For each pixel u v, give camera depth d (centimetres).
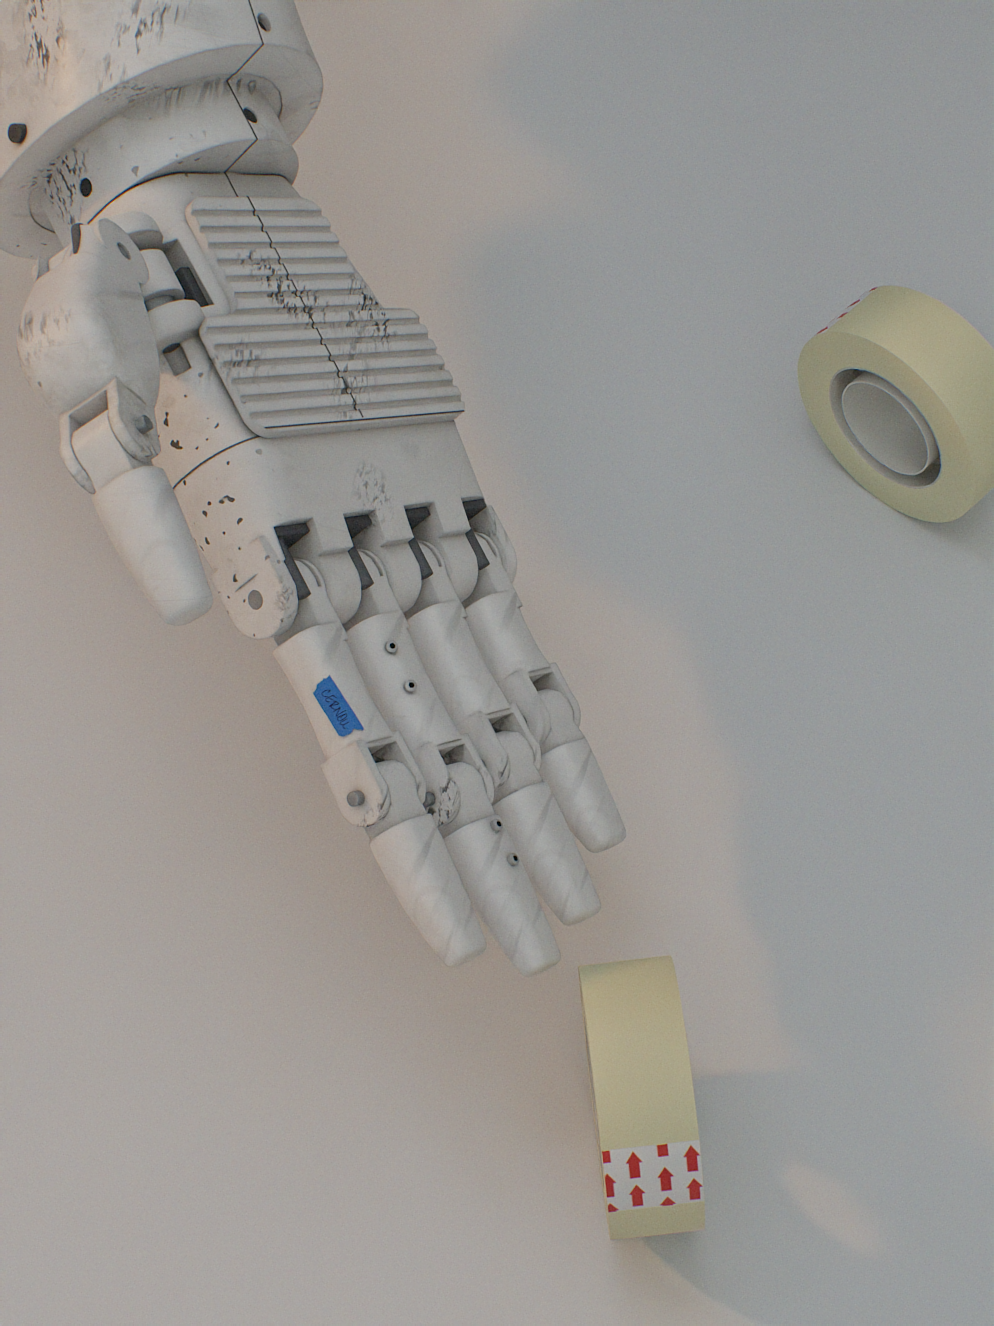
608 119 76.5
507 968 62.3
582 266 73.6
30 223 61.6
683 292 72.9
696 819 64.1
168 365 57.1
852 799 64.2
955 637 66.5
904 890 62.8
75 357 52.1
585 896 58.5
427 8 79.3
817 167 75.1
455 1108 60.5
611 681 66.4
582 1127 60.1
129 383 52.3
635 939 62.5
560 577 68.1
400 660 57.8
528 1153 59.8
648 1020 55.3
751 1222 58.7
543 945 56.8
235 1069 61.3
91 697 66.9
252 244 59.4
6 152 58.9
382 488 59.1
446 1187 59.5
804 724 65.4
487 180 75.5
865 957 61.9
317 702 56.2
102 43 57.9
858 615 67.0
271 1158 60.1
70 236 60.0
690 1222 56.0
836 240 73.6
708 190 74.9
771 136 75.8
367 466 58.9
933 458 66.2
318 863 64.0
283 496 56.6
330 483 57.9
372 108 77.2
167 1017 62.1
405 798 56.0
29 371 52.5
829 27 77.9
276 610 56.1
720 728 65.5
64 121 58.0
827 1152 59.4
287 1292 58.4
